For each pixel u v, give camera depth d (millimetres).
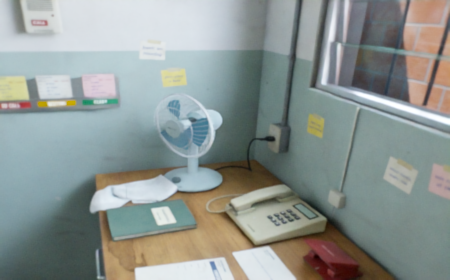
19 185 1420
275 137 1355
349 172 1050
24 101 1272
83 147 1426
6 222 1472
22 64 1239
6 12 1161
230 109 1535
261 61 1480
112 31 1273
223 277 902
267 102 1482
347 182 1064
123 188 1259
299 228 1052
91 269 1692
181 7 1303
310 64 1167
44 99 1287
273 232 1041
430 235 813
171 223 1093
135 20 1279
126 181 1392
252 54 1456
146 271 917
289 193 1181
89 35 1258
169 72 1392
